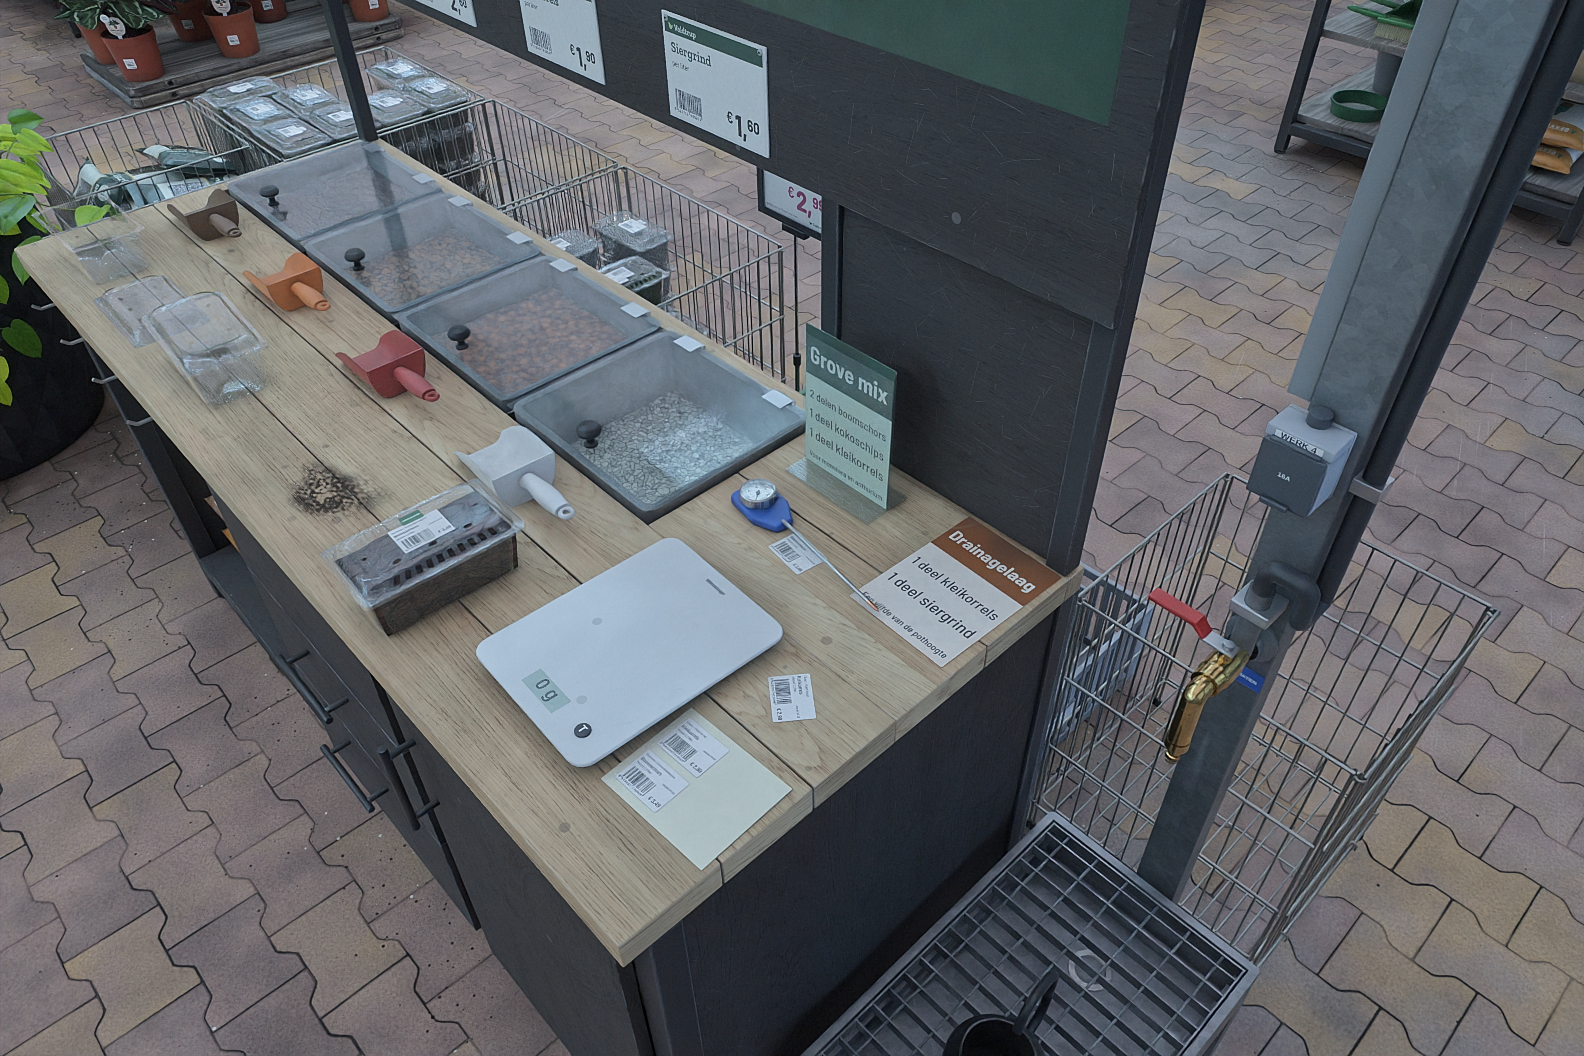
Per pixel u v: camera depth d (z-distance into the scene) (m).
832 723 1.164
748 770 1.119
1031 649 1.363
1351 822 1.730
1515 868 2.017
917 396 1.373
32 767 2.224
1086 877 1.634
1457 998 1.842
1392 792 2.141
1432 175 0.857
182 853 2.075
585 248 2.760
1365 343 0.961
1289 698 2.314
